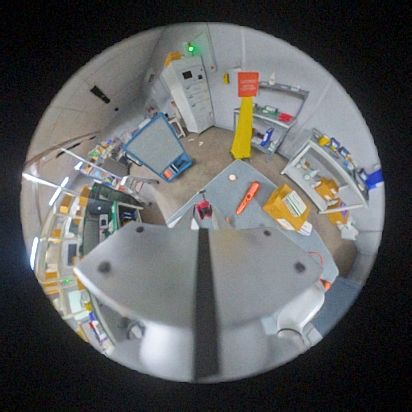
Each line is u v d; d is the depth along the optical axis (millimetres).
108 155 2081
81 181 2437
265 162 1154
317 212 609
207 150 1632
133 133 3909
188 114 1359
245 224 365
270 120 534
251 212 372
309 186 657
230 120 1383
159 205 1579
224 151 1486
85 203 642
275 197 272
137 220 1429
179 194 1491
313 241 194
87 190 692
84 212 640
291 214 217
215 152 1545
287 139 766
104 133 2478
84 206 637
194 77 542
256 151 1269
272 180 1041
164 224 1410
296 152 749
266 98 480
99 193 876
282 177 989
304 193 781
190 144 1905
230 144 1503
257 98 571
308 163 643
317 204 570
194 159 1655
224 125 1655
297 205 191
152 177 1974
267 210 323
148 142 727
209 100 1113
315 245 180
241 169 453
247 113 529
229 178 453
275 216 293
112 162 2195
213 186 476
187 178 1545
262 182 391
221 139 1632
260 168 1158
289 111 403
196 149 1754
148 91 1588
